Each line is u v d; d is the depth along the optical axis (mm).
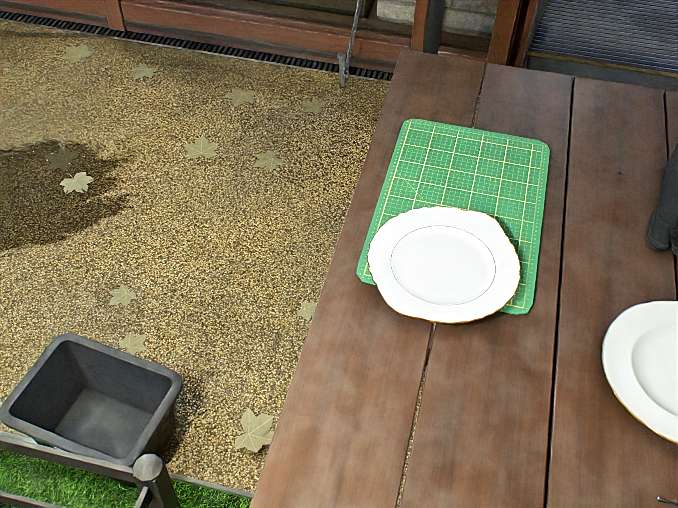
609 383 1125
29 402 1786
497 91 1622
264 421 1929
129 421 1922
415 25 2742
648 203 1405
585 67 2981
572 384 1144
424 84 1632
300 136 2673
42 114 2726
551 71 2959
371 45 2859
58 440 1672
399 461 1056
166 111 2751
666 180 1388
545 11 3246
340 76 2836
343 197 2476
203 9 2946
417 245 1312
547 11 3246
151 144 2630
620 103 1602
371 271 1255
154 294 2197
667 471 1055
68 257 2284
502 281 1252
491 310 1206
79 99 2787
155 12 2984
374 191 1411
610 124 1555
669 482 1044
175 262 2279
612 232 1354
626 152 1498
